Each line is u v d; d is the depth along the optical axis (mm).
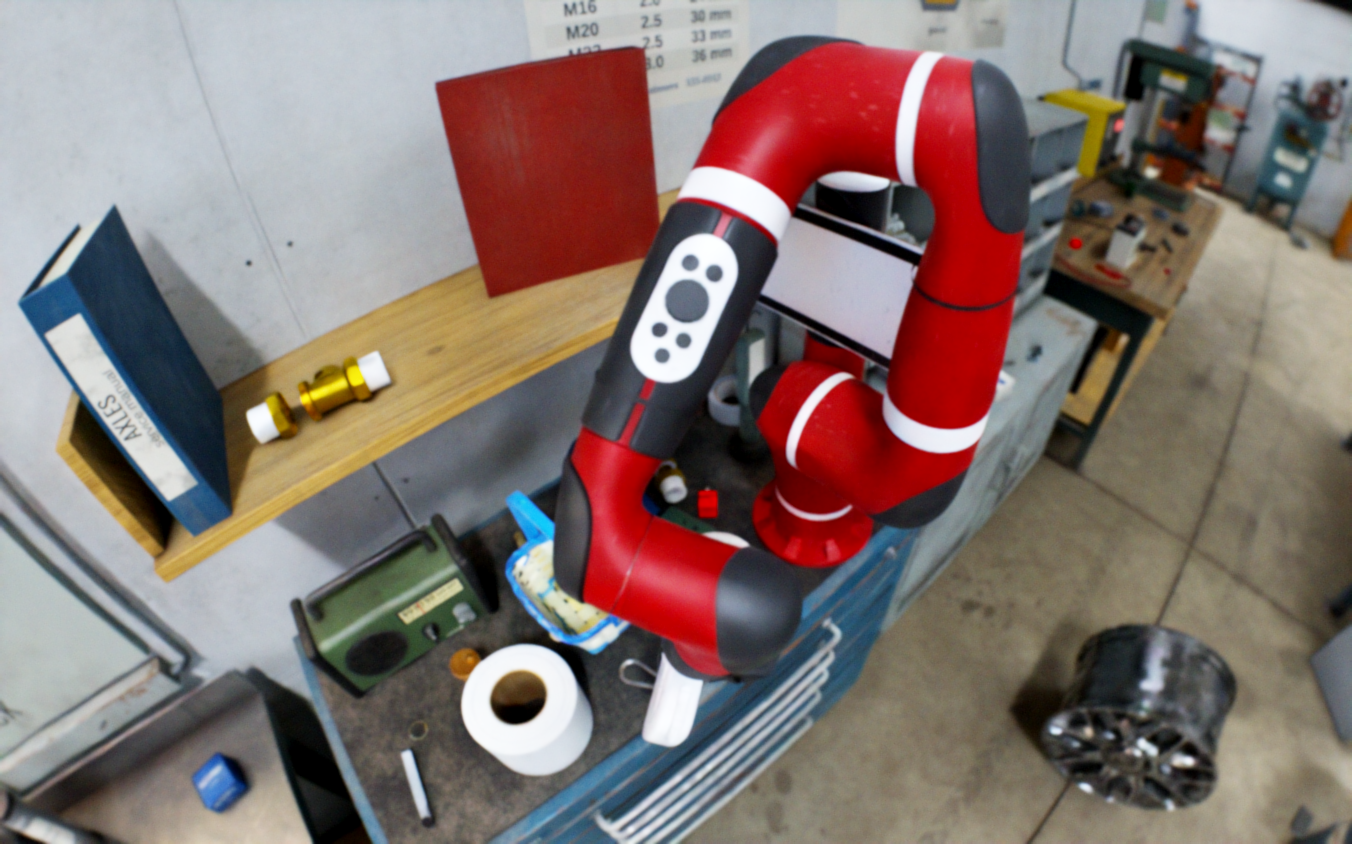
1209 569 1902
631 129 694
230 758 758
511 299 758
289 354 701
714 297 407
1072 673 1689
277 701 956
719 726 920
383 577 775
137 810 653
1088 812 1346
